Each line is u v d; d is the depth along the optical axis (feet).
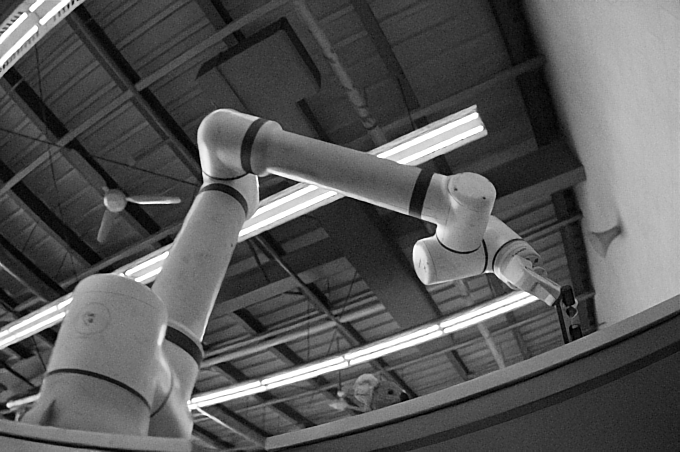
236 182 3.737
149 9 14.375
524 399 2.199
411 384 30.874
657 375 2.488
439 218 3.167
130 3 14.014
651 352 2.000
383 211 20.768
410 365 29.022
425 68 16.537
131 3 14.018
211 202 3.518
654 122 8.263
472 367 30.022
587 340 2.196
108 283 2.119
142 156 16.841
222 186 3.666
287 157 3.396
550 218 21.568
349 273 23.212
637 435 3.227
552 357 2.238
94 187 17.745
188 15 14.677
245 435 25.898
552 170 17.246
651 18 6.489
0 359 27.619
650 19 6.541
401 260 17.727
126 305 2.079
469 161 19.247
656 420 3.063
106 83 15.886
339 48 15.737
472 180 3.138
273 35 11.735
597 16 8.816
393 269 17.964
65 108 16.395
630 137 10.062
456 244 3.236
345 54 16.047
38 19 9.547
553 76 15.164
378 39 14.761
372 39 14.751
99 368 1.799
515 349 29.047
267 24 15.148
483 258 3.416
